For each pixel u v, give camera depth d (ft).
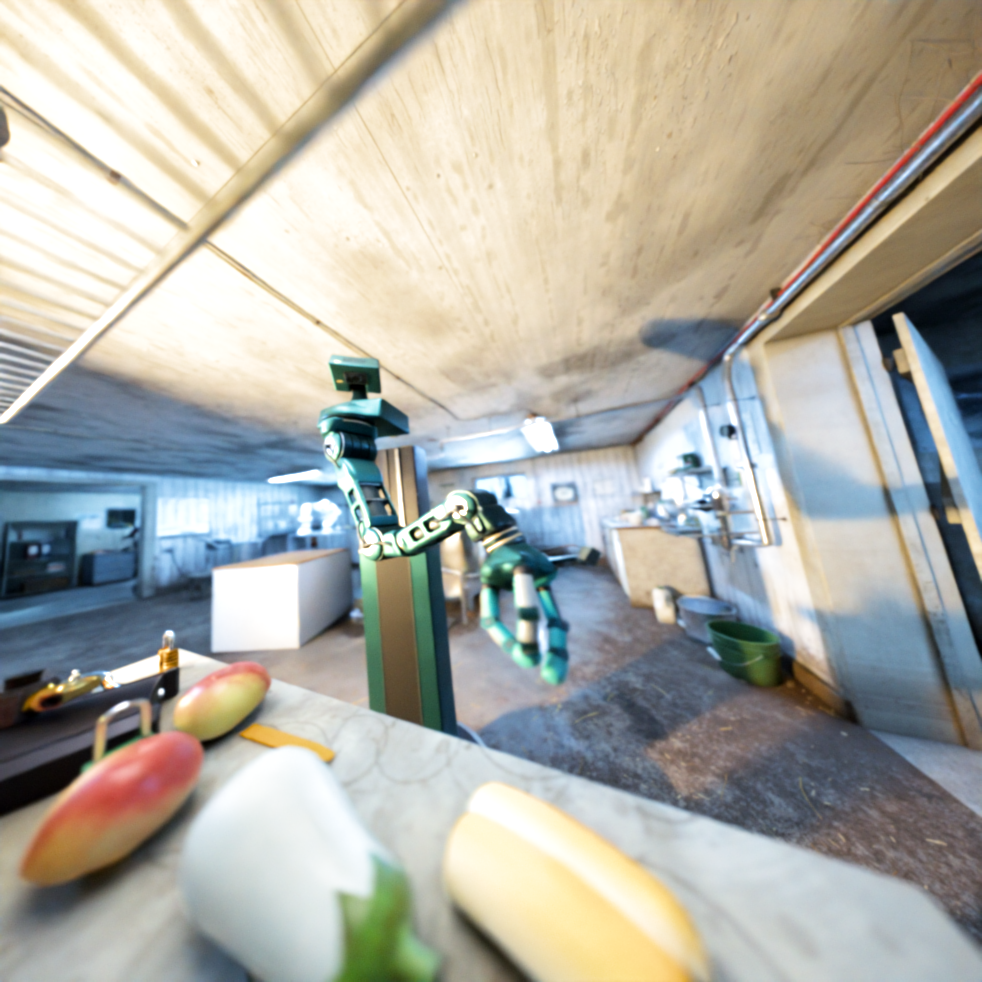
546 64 1.482
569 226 2.353
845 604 3.135
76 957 0.455
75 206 1.988
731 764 2.715
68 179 1.835
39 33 1.297
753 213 2.344
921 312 4.593
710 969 0.374
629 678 4.128
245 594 5.990
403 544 1.443
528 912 0.409
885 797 2.344
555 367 4.746
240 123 1.630
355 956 0.374
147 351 3.640
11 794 0.706
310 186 1.957
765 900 0.469
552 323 3.593
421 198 2.074
